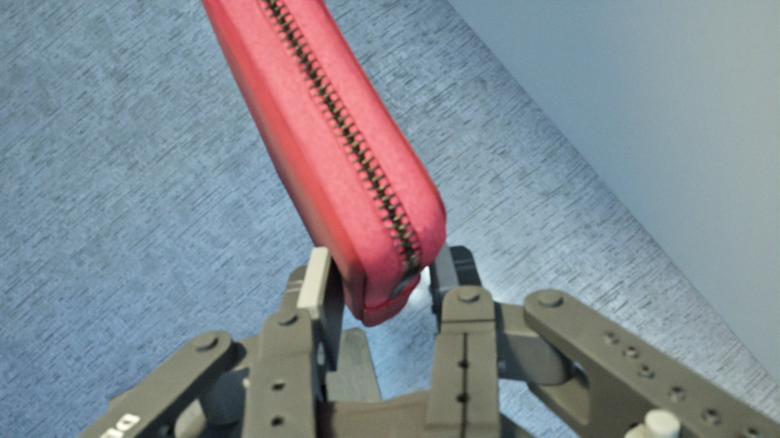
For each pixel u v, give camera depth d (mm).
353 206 118
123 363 419
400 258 123
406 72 443
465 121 436
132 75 451
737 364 403
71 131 446
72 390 418
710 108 262
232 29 134
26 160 444
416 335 414
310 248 426
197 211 433
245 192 434
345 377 402
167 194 436
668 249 406
